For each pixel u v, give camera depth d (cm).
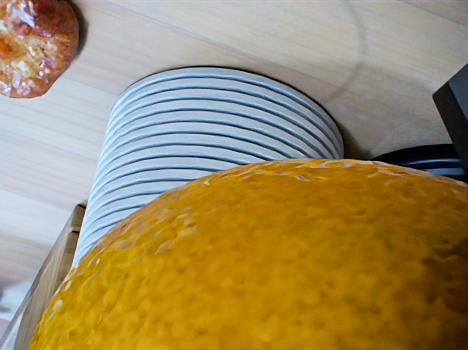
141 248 9.2
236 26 30.2
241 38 30.6
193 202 9.5
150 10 30.3
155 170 30.2
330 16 29.2
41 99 35.1
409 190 8.8
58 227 42.7
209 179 10.0
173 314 8.3
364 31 29.5
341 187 8.9
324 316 7.6
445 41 29.2
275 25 29.9
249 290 8.1
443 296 7.5
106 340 8.6
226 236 8.6
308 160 9.9
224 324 7.9
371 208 8.5
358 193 8.8
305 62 31.1
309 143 31.7
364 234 8.2
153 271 8.8
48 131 36.7
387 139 33.6
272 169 9.8
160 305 8.4
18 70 32.3
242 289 8.1
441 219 8.4
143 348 8.3
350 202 8.6
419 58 30.0
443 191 8.9
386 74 30.9
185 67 32.3
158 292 8.6
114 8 30.5
